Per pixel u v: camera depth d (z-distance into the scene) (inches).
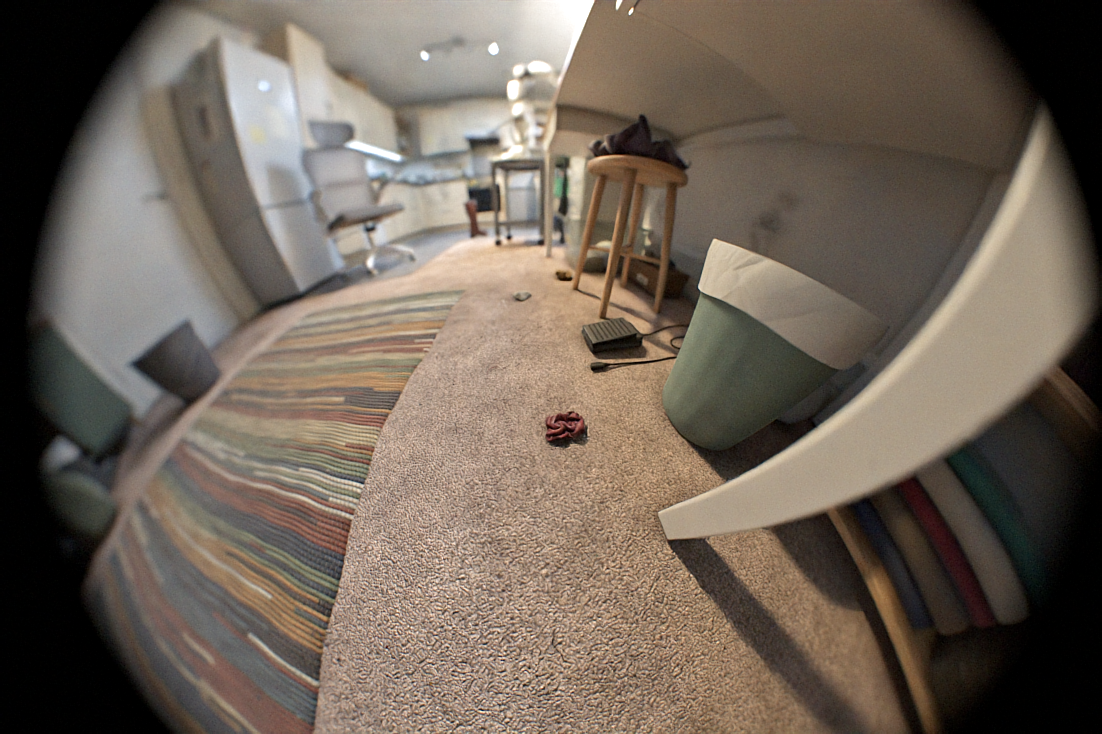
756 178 15.25
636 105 15.37
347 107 27.52
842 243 8.90
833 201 8.31
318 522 5.35
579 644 4.20
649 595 5.66
